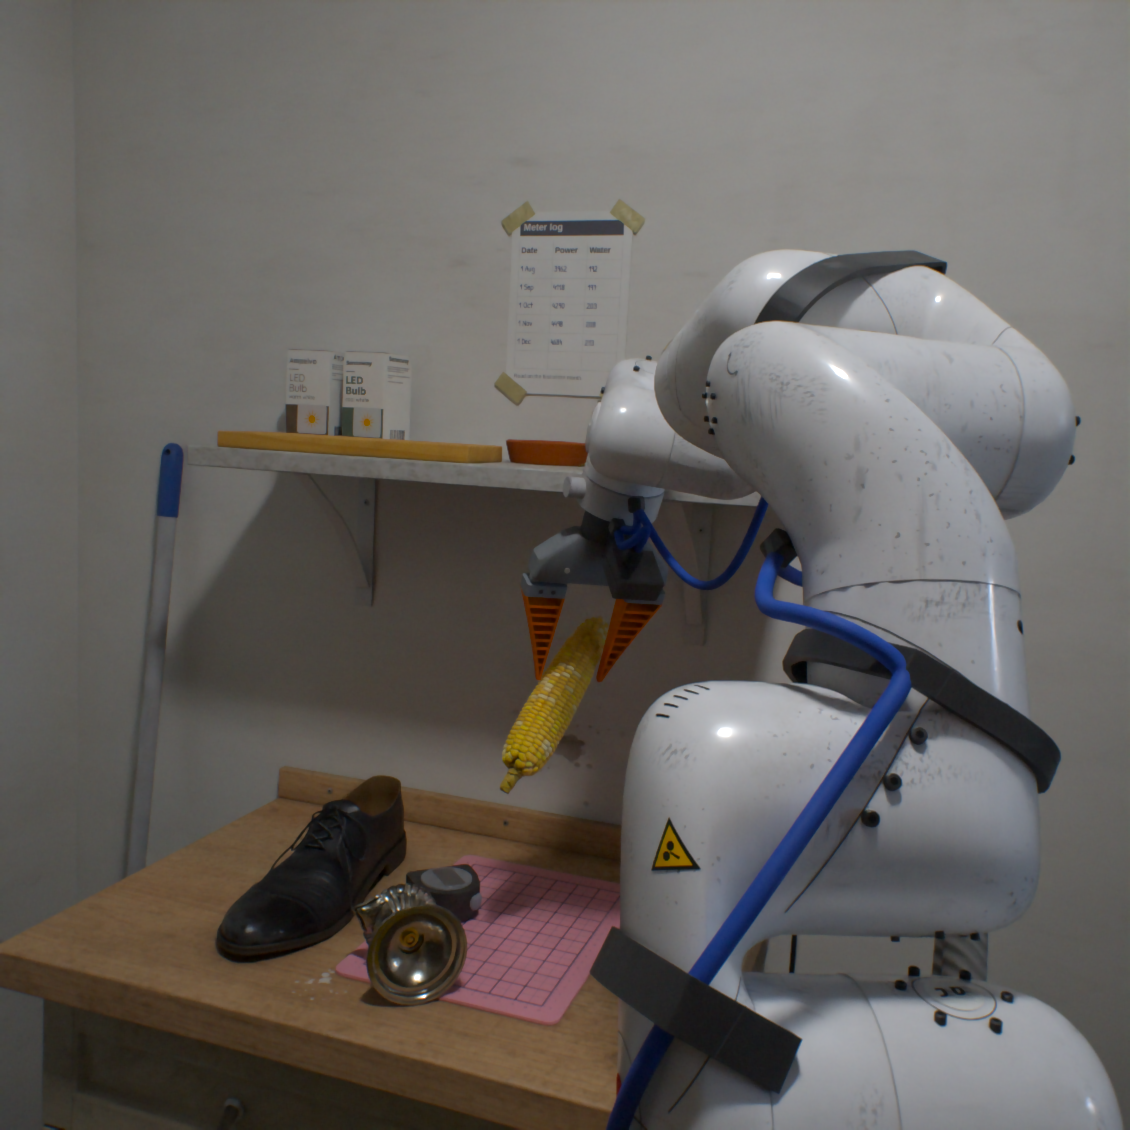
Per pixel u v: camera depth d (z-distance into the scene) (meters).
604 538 0.965
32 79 1.410
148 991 0.968
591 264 1.252
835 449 0.431
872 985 0.396
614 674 1.293
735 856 0.373
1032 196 1.096
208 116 1.407
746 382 0.470
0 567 1.425
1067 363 1.099
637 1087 0.359
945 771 0.387
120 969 0.996
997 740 0.396
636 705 1.288
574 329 1.267
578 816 1.327
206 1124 1.005
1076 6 1.068
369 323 1.358
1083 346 1.093
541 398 1.291
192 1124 1.008
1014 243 1.105
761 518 0.798
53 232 1.460
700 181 1.204
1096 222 1.079
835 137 1.153
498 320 1.300
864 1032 0.373
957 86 1.109
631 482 0.866
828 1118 0.354
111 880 1.584
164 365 1.468
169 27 1.414
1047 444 0.497
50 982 1.006
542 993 0.981
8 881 1.488
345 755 1.431
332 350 1.380
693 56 1.194
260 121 1.383
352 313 1.365
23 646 1.472
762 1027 0.355
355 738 1.423
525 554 1.317
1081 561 1.112
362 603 1.395
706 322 0.612
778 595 1.219
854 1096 0.358
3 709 1.451
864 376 0.438
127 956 1.019
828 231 1.164
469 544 1.341
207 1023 0.949
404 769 1.403
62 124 1.460
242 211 1.404
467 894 1.105
